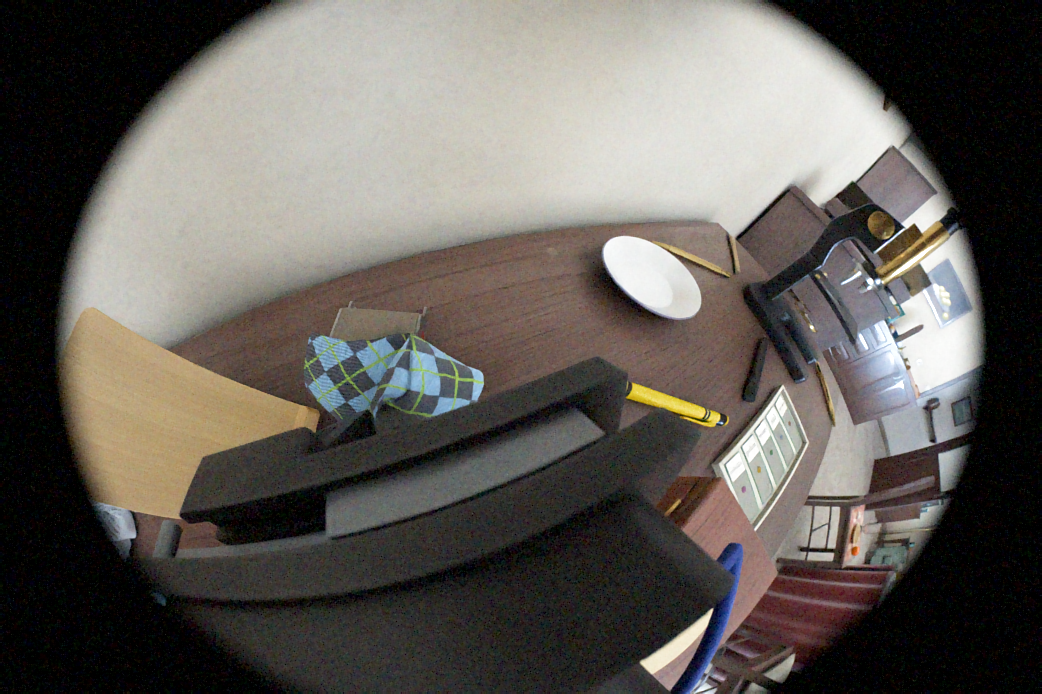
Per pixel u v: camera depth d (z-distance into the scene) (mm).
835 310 177
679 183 269
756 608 539
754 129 184
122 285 51
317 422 119
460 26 55
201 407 65
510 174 179
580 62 94
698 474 161
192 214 69
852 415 1546
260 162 77
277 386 129
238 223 98
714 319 247
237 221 96
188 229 73
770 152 241
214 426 69
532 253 227
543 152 168
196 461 56
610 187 238
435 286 189
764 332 268
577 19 60
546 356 181
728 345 234
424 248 216
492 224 227
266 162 79
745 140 205
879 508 827
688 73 105
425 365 103
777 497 152
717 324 245
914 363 924
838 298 201
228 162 63
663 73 107
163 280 80
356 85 69
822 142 225
